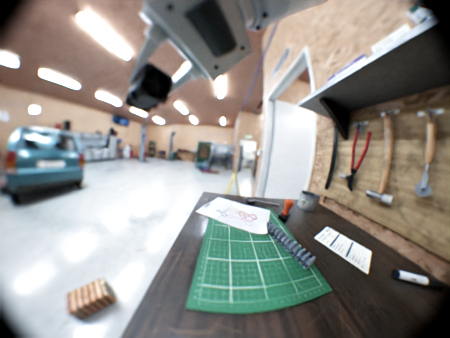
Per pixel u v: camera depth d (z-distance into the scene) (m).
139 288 0.411
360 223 0.177
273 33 0.746
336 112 0.246
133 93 0.082
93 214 0.923
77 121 2.885
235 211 0.320
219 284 0.100
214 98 4.369
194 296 0.079
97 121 4.282
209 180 4.018
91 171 2.635
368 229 0.142
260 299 0.076
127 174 3.215
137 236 0.926
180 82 0.110
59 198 0.759
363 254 0.085
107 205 1.253
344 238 0.152
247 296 0.082
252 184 4.093
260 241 0.193
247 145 9.759
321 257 0.125
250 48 0.087
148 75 0.080
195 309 0.063
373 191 0.138
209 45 0.070
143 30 0.846
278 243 0.183
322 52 0.263
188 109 5.887
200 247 0.171
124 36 0.807
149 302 0.057
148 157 10.348
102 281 0.266
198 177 4.279
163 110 5.926
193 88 3.544
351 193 0.236
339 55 0.180
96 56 0.919
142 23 0.688
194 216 0.273
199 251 0.161
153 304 0.057
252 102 4.290
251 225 0.251
